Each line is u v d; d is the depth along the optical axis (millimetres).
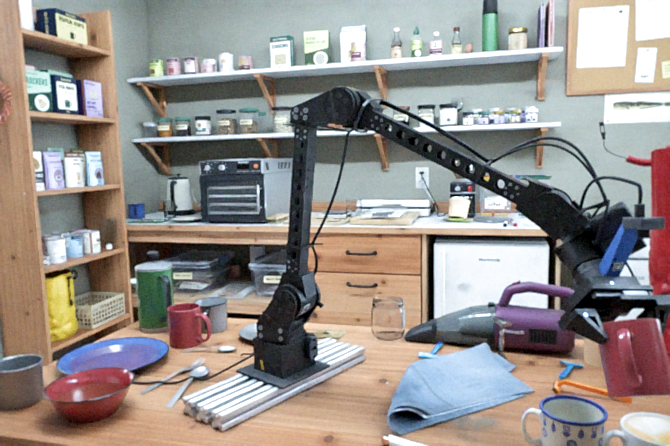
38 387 1072
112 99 2636
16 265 2234
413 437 905
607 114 2672
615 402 1011
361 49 2741
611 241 795
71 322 2399
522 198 856
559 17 2677
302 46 3046
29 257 2210
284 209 2865
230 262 3201
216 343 1392
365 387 1105
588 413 829
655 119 2618
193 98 3267
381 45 2927
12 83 2126
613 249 757
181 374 1196
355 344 1358
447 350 1302
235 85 3184
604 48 2629
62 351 2645
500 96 2796
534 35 2718
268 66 3114
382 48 2928
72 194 2700
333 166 3084
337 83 3018
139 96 3211
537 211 831
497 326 1267
